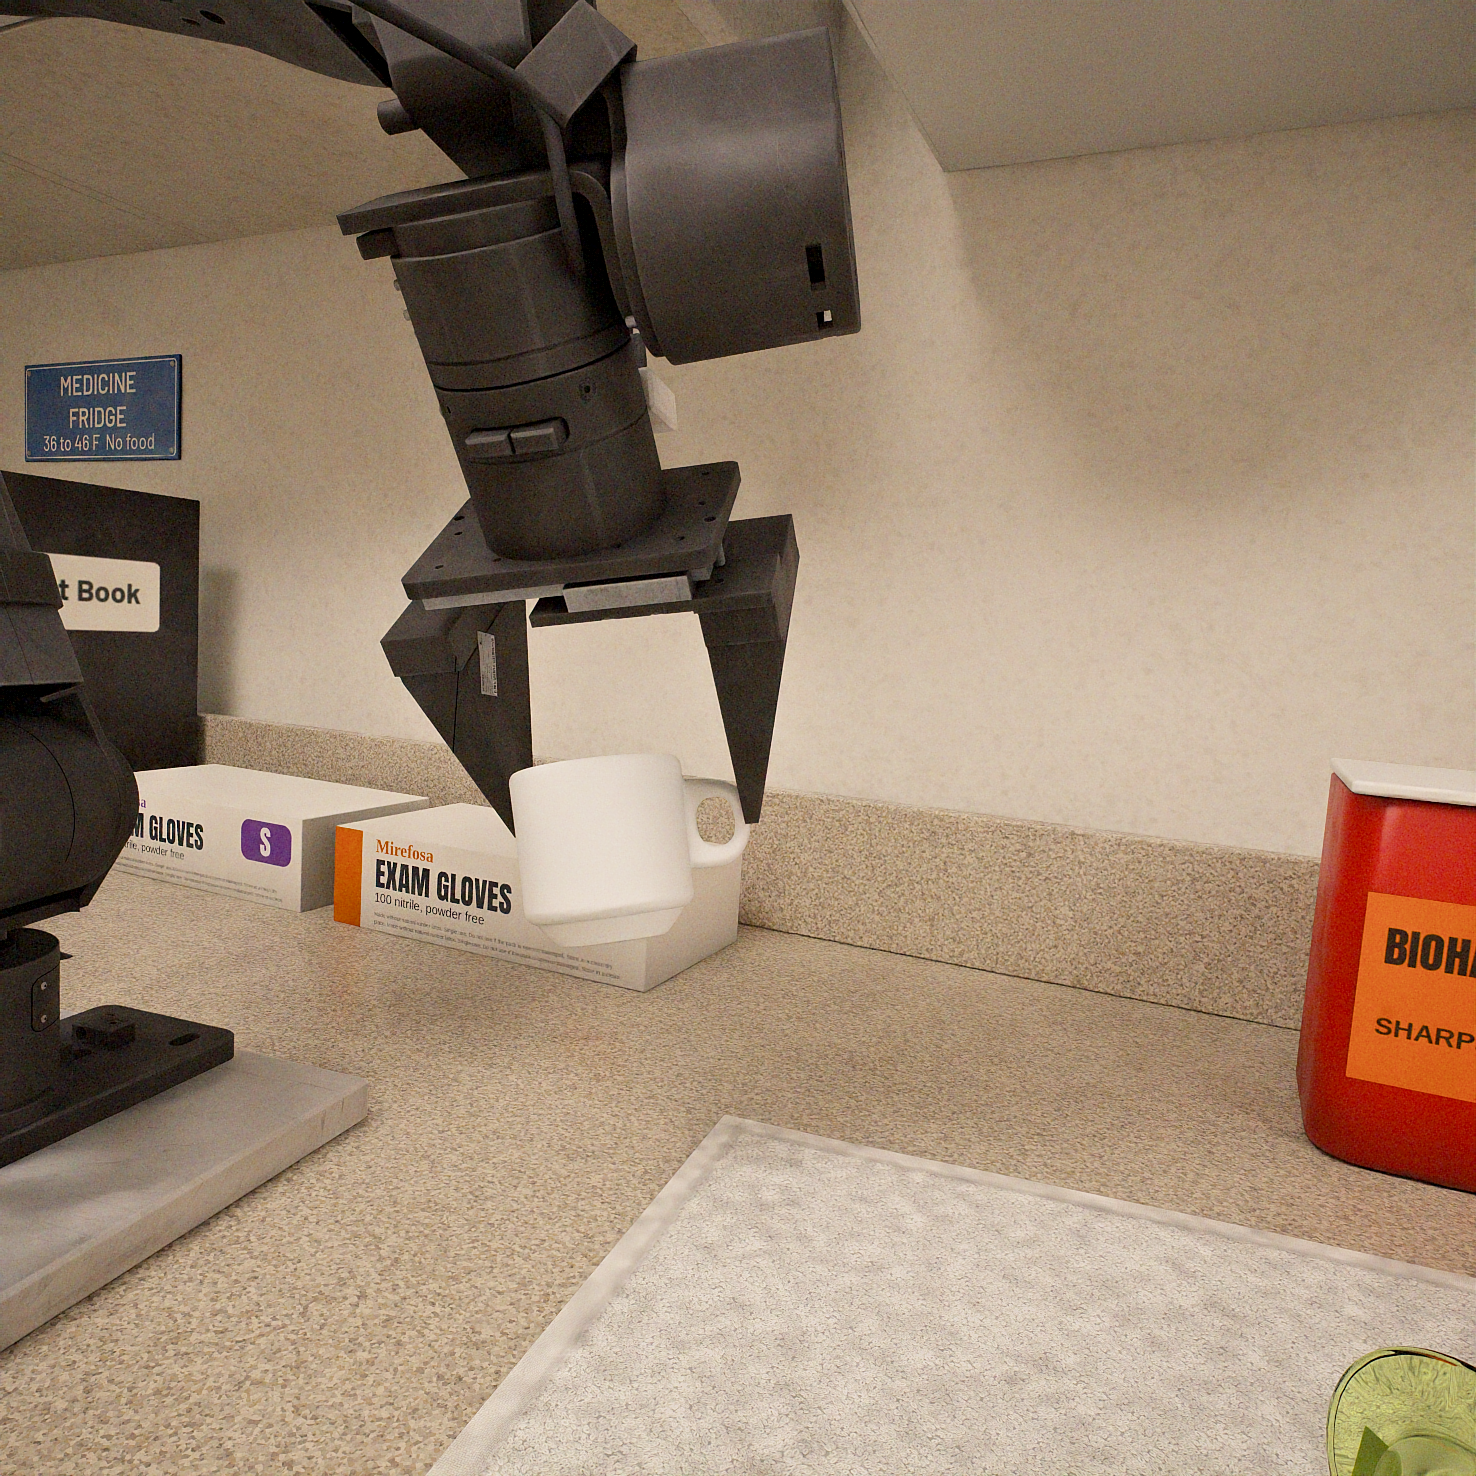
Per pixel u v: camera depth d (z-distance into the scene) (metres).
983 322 0.698
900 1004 0.614
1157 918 0.639
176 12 0.323
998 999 0.633
